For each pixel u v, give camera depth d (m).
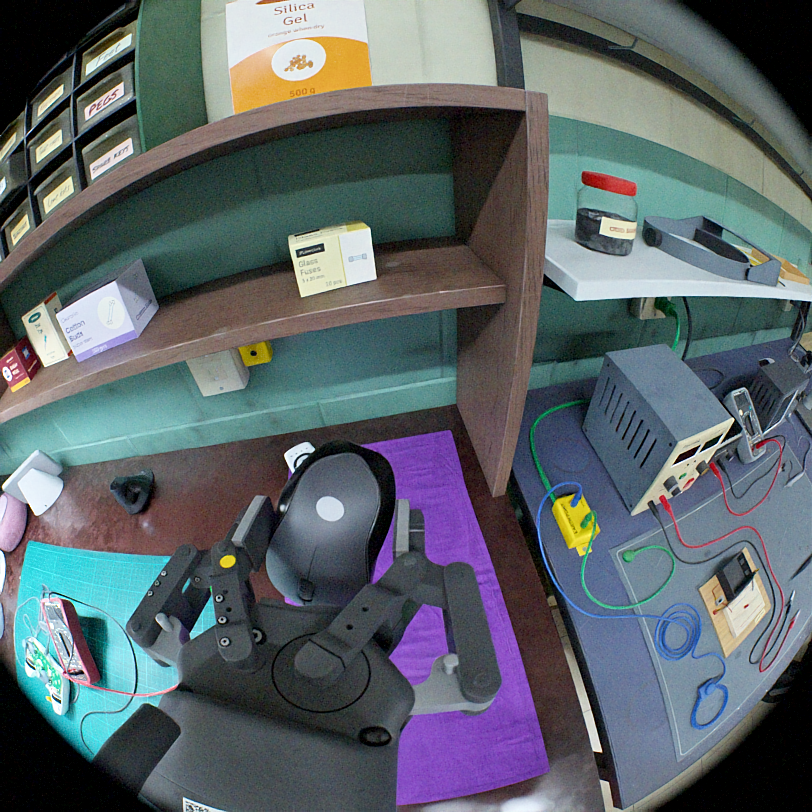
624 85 0.267
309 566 0.151
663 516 0.388
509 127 0.199
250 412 0.547
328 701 0.074
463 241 0.383
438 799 0.165
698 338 0.614
